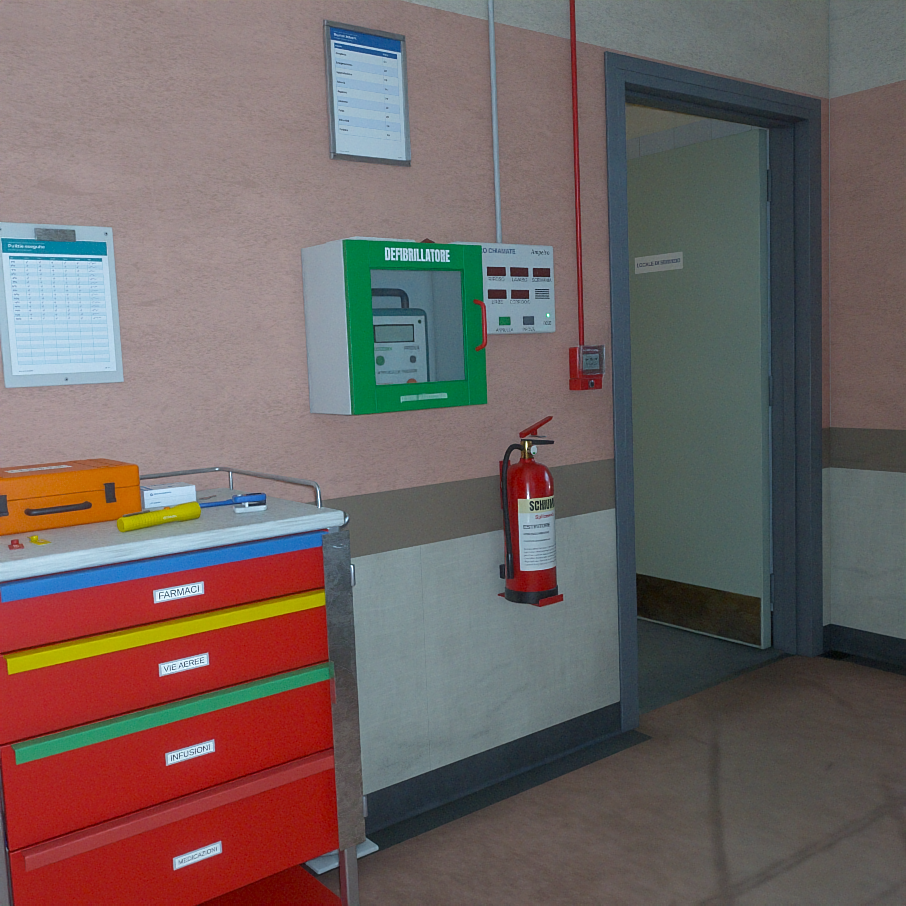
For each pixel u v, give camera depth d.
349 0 2.387
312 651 1.788
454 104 2.601
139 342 2.112
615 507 3.070
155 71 2.102
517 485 2.641
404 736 2.610
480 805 2.678
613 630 3.100
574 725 3.013
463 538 2.699
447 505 2.658
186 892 1.660
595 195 2.947
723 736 3.079
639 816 2.580
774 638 3.925
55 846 1.498
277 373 2.321
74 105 2.002
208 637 1.660
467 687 2.738
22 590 1.445
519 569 2.666
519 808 2.653
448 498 2.659
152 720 1.579
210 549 1.647
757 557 3.881
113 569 1.527
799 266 3.681
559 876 2.303
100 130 2.037
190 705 1.619
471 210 2.656
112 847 1.576
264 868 1.751
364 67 2.415
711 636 4.099
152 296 2.124
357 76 2.404
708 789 2.719
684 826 2.516
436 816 2.625
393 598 2.563
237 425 2.265
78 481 1.744
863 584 3.763
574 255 2.906
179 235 2.154
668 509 4.216
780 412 3.805
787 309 3.723
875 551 3.711
